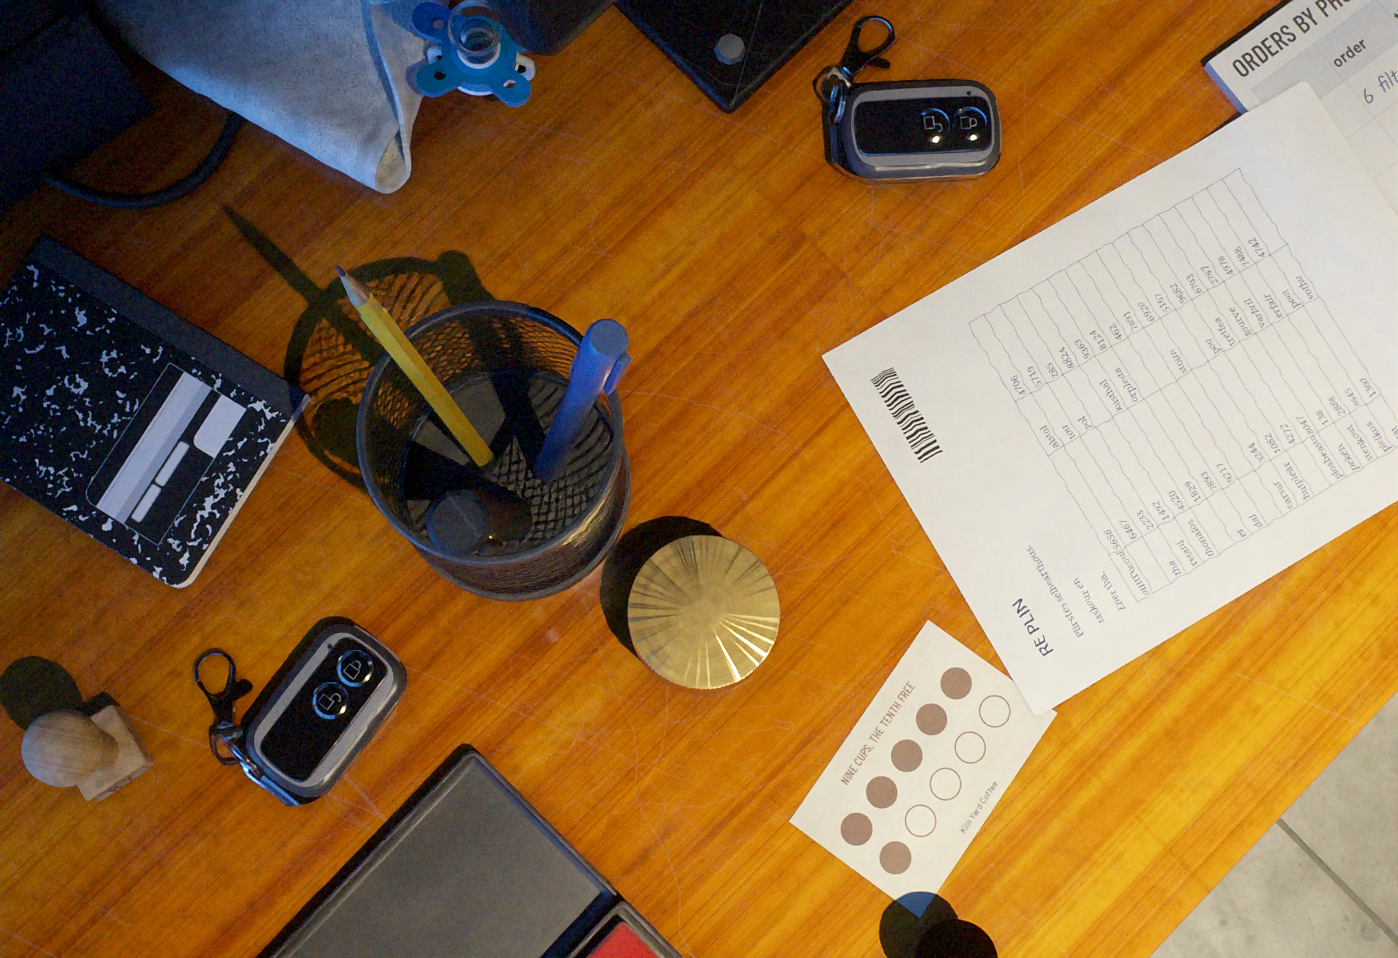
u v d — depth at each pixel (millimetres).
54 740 589
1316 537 670
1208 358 682
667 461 673
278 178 692
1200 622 664
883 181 687
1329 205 687
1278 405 679
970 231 690
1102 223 691
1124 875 647
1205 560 668
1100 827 650
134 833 647
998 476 673
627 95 699
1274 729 657
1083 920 645
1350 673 661
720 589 637
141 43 688
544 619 662
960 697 658
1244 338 683
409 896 641
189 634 660
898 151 683
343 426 674
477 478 668
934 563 667
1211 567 667
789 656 661
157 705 655
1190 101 701
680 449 674
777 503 671
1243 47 699
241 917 642
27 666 657
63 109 657
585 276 686
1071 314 684
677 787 652
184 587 663
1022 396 678
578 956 636
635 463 673
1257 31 700
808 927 643
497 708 656
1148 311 685
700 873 646
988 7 707
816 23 697
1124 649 662
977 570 666
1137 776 654
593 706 657
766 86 700
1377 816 1588
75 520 659
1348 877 1578
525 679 658
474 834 645
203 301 683
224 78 683
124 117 684
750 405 677
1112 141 697
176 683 657
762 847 648
